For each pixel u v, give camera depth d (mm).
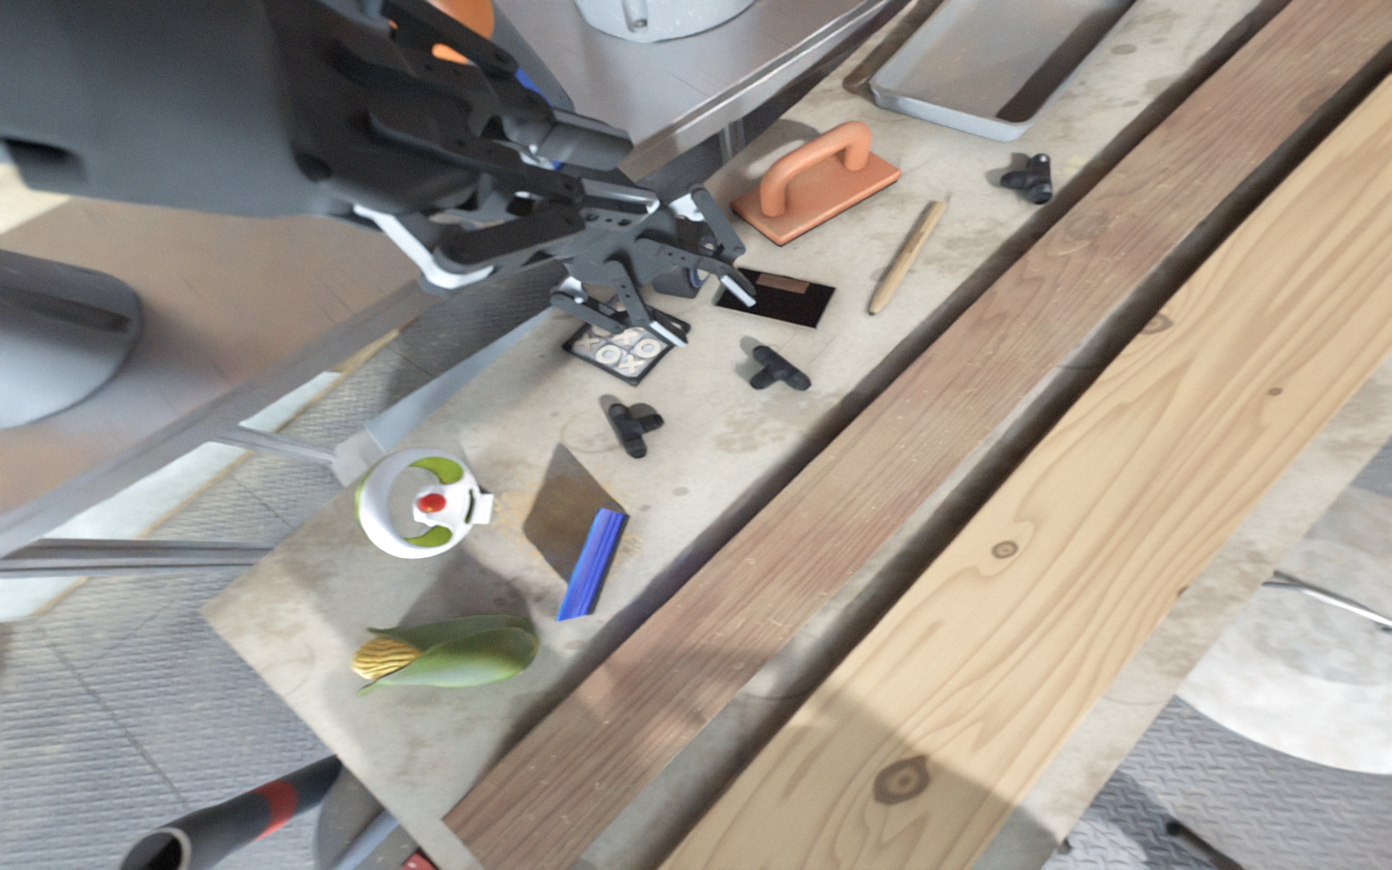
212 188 141
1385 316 425
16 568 627
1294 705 644
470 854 401
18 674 1421
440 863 402
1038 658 378
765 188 498
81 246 672
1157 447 413
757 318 517
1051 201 518
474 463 505
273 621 480
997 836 364
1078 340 449
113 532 1438
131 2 114
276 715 1300
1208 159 489
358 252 616
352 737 439
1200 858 984
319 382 1548
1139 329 453
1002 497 416
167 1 117
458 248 163
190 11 120
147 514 1467
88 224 683
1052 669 374
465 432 517
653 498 472
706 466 475
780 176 485
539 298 1603
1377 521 697
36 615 1467
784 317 504
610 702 404
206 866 634
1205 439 411
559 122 209
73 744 1343
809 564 419
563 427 505
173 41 119
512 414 517
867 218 538
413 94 174
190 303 622
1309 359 421
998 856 361
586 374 521
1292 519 403
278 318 598
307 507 1474
